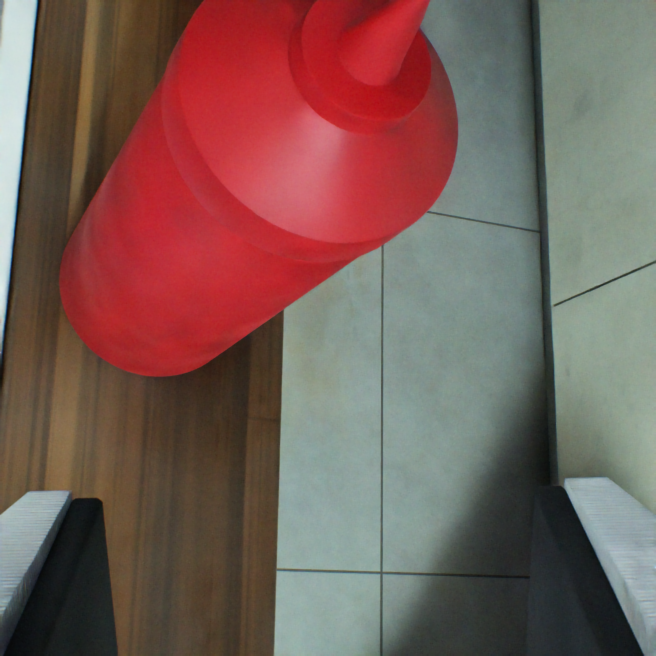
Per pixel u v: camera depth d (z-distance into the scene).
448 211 1.806
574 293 1.673
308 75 0.247
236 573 0.425
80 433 0.414
